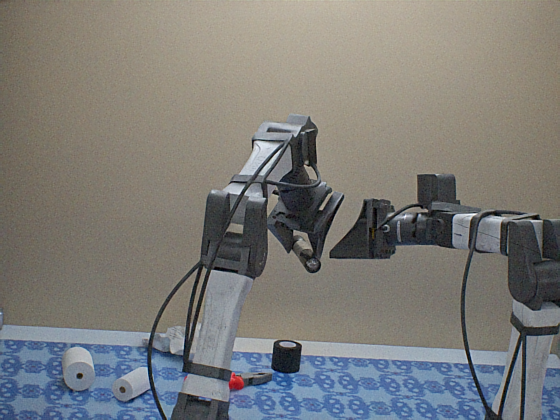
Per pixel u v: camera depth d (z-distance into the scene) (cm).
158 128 326.5
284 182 279.2
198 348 255.1
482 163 336.0
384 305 341.2
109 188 328.4
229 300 255.2
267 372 320.3
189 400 254.8
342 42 326.5
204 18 322.2
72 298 333.1
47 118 323.5
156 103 325.2
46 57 320.5
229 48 324.2
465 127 333.7
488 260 341.4
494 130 334.6
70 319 334.1
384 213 282.4
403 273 339.9
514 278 253.0
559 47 331.9
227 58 324.7
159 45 322.5
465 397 317.3
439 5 326.9
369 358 334.0
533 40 330.9
